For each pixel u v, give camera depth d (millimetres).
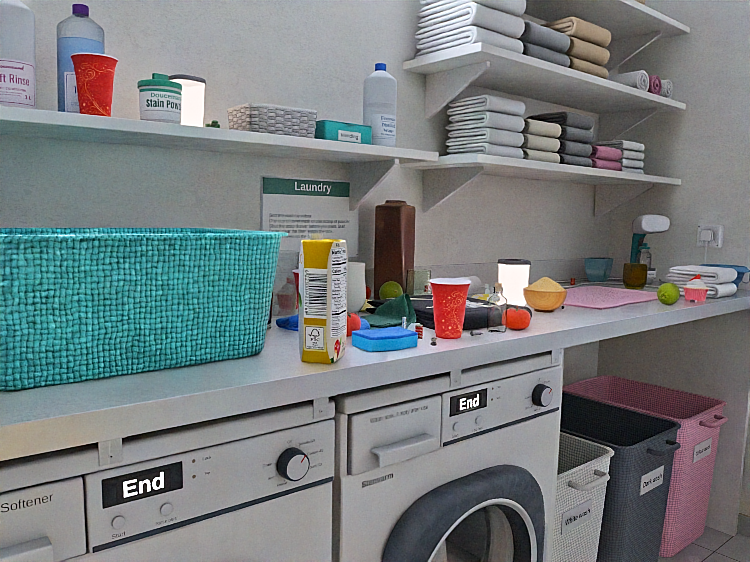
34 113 1006
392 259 1675
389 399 1053
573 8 2057
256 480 901
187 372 904
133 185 1355
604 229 2582
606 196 2469
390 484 1081
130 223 1359
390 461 1032
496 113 1750
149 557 813
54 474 723
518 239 2224
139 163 1359
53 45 1227
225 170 1489
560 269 2375
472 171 1743
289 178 1597
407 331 1116
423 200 1899
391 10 1763
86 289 816
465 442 1198
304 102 1610
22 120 996
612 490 1789
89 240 806
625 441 2110
